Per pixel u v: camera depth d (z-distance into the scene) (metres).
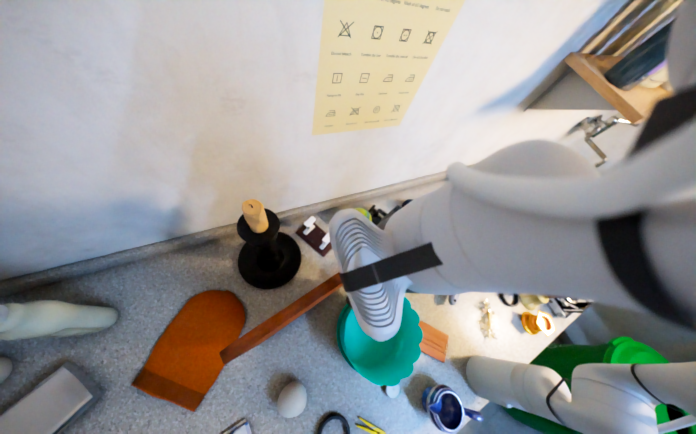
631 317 1.383
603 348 1.056
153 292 0.488
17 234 0.334
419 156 0.665
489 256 0.086
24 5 0.164
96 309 0.408
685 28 0.053
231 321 0.495
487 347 0.643
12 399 0.374
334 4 0.241
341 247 0.141
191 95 0.263
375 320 0.135
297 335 0.527
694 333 1.181
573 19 0.415
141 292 0.482
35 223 0.330
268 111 0.324
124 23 0.192
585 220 0.051
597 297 0.065
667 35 0.403
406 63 0.347
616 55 0.611
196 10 0.203
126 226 0.415
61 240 0.380
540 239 0.062
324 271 0.610
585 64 0.489
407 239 0.135
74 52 0.195
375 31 0.284
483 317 0.675
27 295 0.433
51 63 0.195
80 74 0.209
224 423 0.429
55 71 0.200
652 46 0.419
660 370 0.278
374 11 0.263
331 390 0.498
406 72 0.363
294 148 0.415
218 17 0.213
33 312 0.316
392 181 0.751
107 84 0.223
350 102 0.371
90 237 0.402
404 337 0.547
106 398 0.402
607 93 0.472
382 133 0.486
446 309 0.660
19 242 0.348
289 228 0.637
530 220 0.065
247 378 0.468
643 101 0.483
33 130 0.231
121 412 0.400
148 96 0.246
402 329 0.562
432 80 0.405
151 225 0.442
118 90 0.231
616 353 0.991
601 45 0.535
